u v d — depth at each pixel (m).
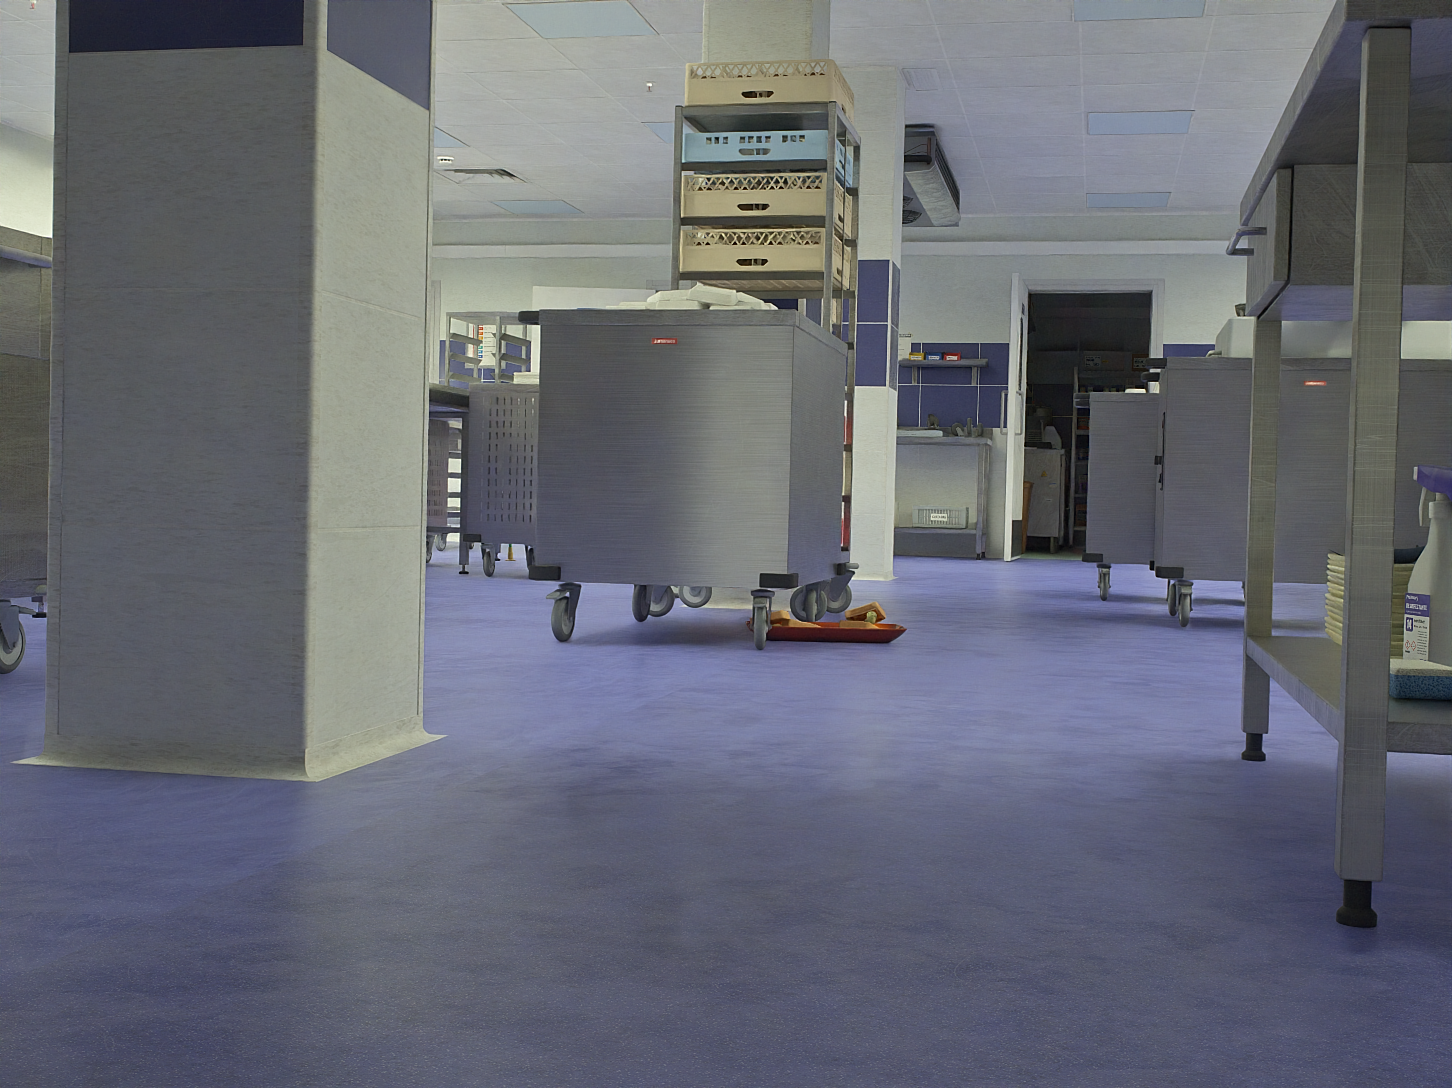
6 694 3.205
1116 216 13.040
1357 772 1.647
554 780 2.389
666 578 4.585
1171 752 2.816
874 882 1.795
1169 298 12.971
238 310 2.373
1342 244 2.271
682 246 5.713
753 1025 1.296
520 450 8.081
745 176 5.658
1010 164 11.306
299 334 2.352
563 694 3.426
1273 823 2.194
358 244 2.486
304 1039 1.237
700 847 1.954
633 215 13.721
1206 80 8.978
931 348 13.348
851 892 1.747
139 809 2.099
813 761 2.622
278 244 2.359
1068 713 3.317
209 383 2.384
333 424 2.423
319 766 2.401
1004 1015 1.337
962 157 11.117
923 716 3.214
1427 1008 1.384
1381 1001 1.401
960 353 13.204
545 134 10.725
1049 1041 1.275
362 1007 1.317
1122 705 3.475
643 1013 1.319
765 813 2.176
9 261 3.396
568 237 13.937
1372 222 1.635
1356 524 1.643
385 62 2.561
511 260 14.041
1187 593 5.788
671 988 1.388
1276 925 1.651
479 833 2.003
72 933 1.513
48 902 1.622
